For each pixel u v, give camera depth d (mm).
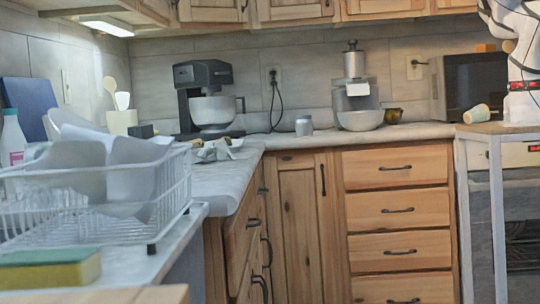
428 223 2910
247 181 1712
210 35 3474
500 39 3439
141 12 2324
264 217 2828
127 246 1059
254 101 3497
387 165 2893
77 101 2596
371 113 2976
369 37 3454
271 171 2908
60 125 1126
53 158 975
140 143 983
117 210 974
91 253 857
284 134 3242
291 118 3486
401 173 2895
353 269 2936
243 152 2379
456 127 2582
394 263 2929
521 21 2328
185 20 2902
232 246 1437
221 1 3030
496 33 2445
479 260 2913
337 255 2954
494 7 2367
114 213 976
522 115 2298
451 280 2929
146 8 2413
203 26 2989
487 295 2926
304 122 2925
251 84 3490
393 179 2898
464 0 3114
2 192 1708
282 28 3470
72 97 2540
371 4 3127
